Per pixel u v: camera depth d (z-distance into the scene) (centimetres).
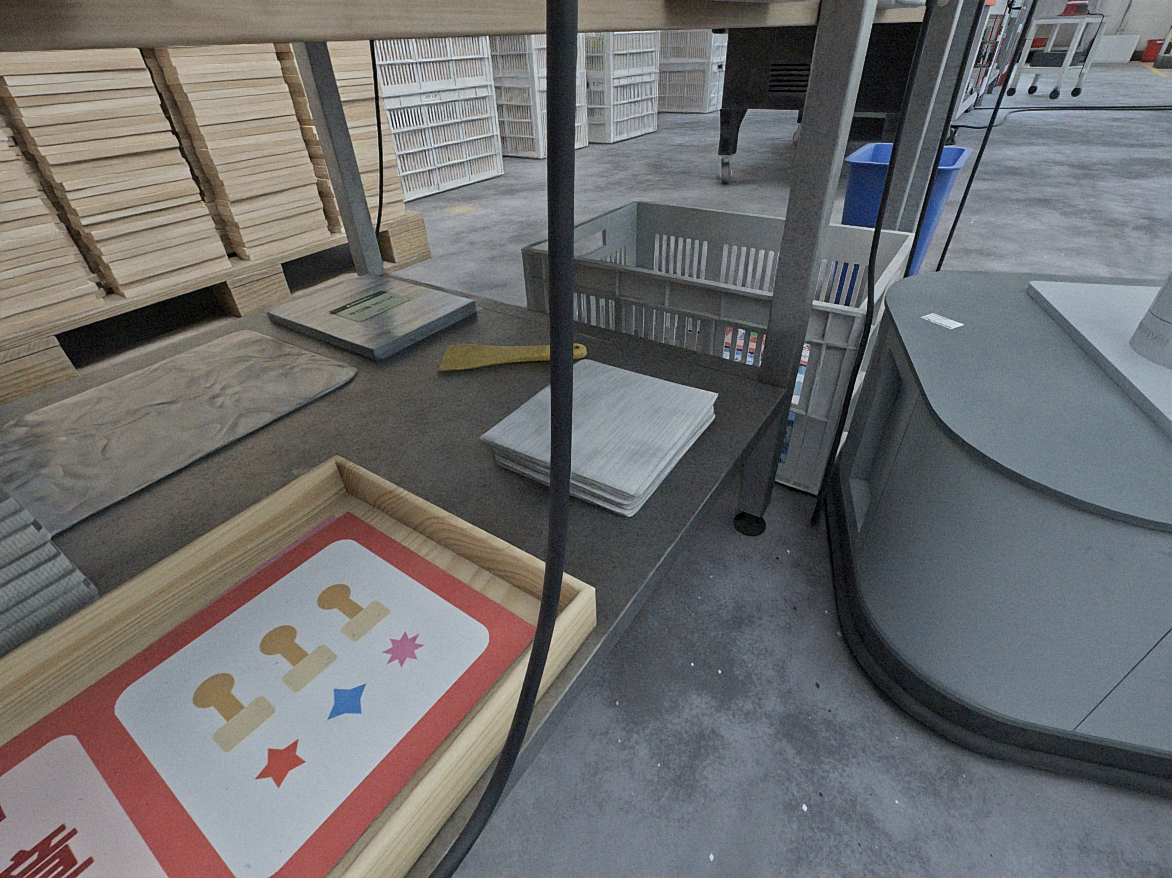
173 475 52.7
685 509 46.6
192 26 12.4
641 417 52.7
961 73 69.5
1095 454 39.8
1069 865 45.2
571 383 16.9
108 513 48.6
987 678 47.5
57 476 52.5
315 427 58.5
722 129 235.1
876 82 198.0
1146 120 359.6
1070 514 37.3
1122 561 36.9
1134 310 56.6
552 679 34.2
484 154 269.0
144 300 119.1
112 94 106.7
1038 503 38.5
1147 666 41.1
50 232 105.4
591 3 22.5
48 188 111.5
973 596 45.1
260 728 32.1
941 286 66.0
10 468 53.8
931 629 49.7
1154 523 34.5
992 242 172.5
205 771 30.3
